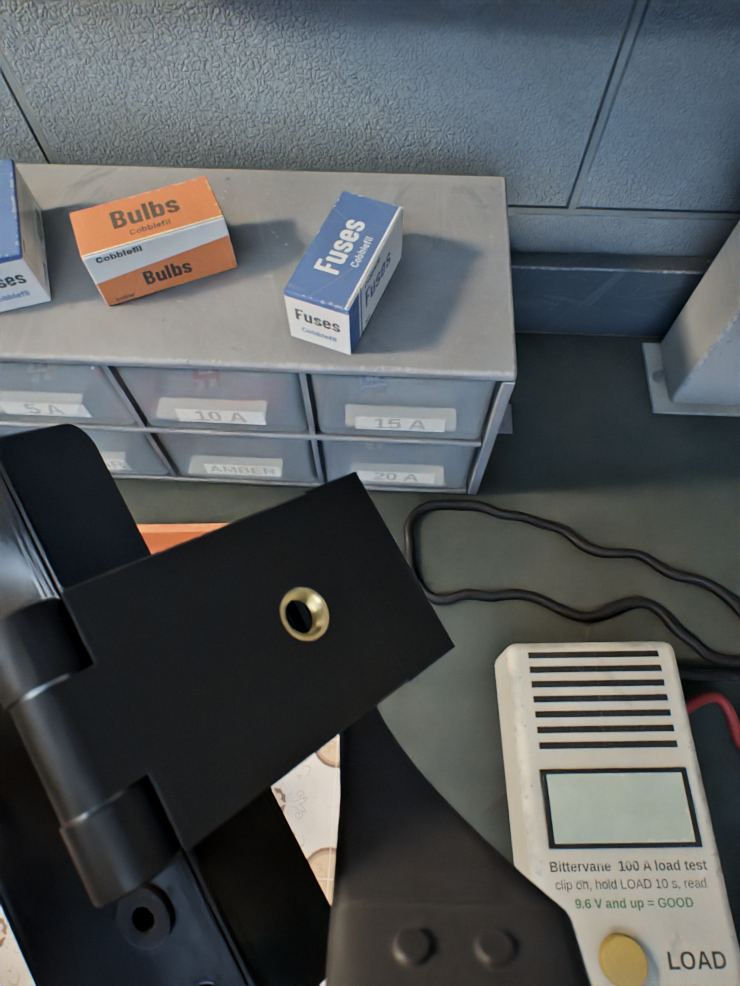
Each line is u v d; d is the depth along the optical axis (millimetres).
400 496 528
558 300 562
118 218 377
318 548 112
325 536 113
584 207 496
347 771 111
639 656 410
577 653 412
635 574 496
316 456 484
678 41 385
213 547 101
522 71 406
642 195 484
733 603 478
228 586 99
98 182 449
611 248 532
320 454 492
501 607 486
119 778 80
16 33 402
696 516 517
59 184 449
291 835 140
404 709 455
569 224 512
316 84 421
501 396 394
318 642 104
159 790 82
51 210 438
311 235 424
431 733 448
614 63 399
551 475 534
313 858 413
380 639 111
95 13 389
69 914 117
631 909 352
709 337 494
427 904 84
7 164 399
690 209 493
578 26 381
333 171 480
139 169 454
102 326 393
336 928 82
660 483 530
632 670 407
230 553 102
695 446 545
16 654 80
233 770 88
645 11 372
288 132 453
